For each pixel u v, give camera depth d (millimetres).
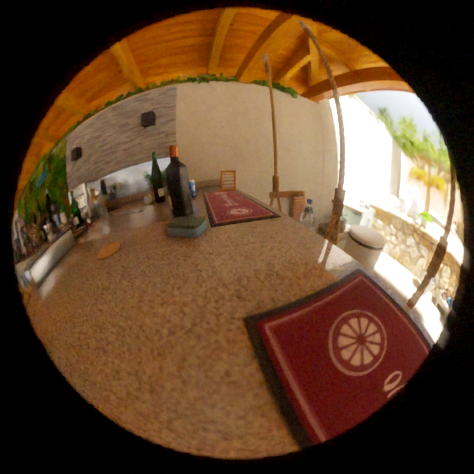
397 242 1201
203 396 58
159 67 493
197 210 546
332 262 213
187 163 1102
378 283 141
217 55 474
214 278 204
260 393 61
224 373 82
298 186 1484
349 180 1662
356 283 153
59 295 95
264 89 901
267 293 173
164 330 120
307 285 176
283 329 119
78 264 207
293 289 174
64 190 631
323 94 798
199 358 96
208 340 115
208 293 177
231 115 993
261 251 264
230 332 125
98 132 613
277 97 966
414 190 909
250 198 689
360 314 107
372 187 1922
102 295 146
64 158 492
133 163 922
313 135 1242
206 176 1200
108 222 539
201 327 130
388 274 1065
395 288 833
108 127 647
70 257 231
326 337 98
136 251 278
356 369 50
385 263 1258
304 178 1459
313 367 73
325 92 743
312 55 325
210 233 347
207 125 991
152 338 108
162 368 78
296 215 1551
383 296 113
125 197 1026
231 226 380
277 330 119
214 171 1200
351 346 77
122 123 697
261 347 104
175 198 446
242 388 68
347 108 1098
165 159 1022
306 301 149
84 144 583
